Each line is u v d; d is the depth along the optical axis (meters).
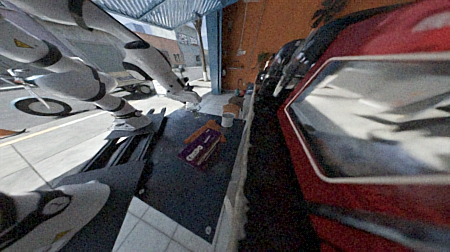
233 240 0.110
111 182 0.306
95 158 0.388
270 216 0.126
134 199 0.765
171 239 0.593
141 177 0.346
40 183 0.872
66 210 0.202
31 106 1.665
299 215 0.126
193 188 0.315
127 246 0.571
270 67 0.519
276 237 0.111
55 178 0.908
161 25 1.796
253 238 0.110
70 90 0.283
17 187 0.845
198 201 0.286
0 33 0.214
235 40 2.193
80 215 0.219
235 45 2.270
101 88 0.354
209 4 1.407
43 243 0.179
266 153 0.211
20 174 0.943
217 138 0.285
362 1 1.390
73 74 0.301
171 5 1.303
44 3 0.183
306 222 0.121
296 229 0.116
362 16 0.180
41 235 0.176
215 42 1.951
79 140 1.344
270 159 0.198
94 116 1.929
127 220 0.665
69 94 0.289
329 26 0.211
